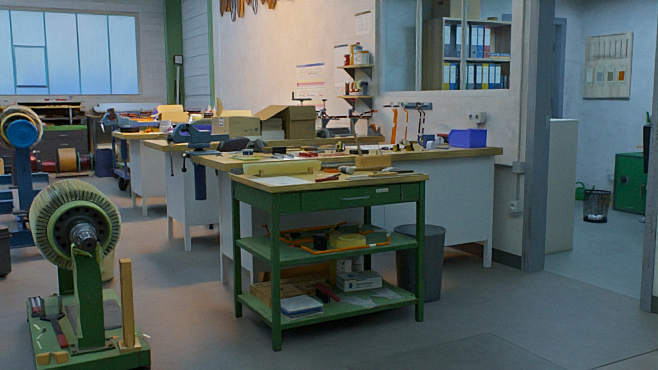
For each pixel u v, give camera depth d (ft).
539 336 10.389
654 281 11.401
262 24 26.840
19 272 14.464
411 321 11.125
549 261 15.091
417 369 9.164
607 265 14.698
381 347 9.979
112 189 27.638
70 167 32.126
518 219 14.302
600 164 23.648
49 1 35.022
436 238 11.955
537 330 10.655
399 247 10.723
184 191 16.140
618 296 12.426
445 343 10.122
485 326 10.858
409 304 10.966
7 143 17.949
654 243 11.327
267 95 26.891
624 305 11.891
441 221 13.811
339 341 10.237
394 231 12.288
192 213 16.320
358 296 11.185
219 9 31.662
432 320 11.167
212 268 14.686
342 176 10.547
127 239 17.781
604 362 9.358
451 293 12.692
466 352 9.760
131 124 24.747
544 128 13.813
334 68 21.472
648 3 21.487
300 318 10.087
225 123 17.069
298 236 11.315
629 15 22.154
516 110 14.124
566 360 9.439
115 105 36.118
